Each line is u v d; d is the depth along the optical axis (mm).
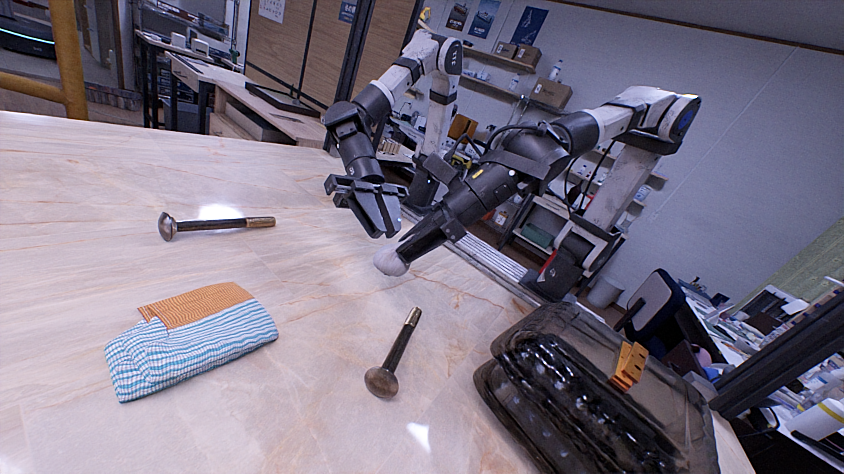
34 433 196
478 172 355
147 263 347
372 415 294
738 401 527
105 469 194
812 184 2021
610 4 2441
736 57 2132
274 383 284
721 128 2232
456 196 357
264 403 265
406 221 779
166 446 215
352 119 456
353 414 287
